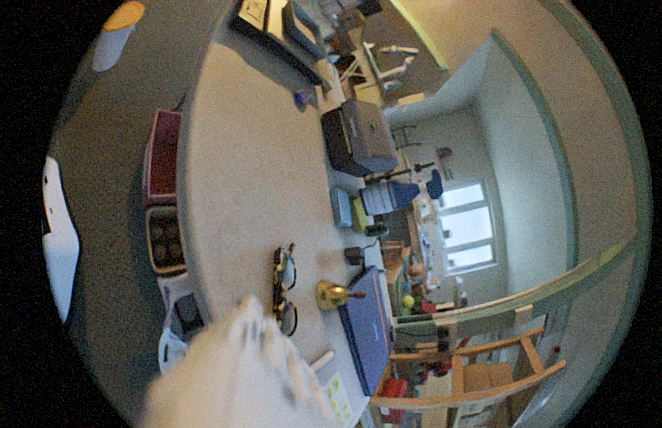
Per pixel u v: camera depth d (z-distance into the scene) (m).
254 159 0.250
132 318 0.304
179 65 0.590
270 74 0.305
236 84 0.225
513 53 0.782
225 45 0.195
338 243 0.423
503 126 1.688
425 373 0.842
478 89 1.948
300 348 0.238
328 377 0.265
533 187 1.368
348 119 0.440
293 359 0.078
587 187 0.562
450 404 0.327
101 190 0.276
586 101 0.341
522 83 0.930
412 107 2.474
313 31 0.430
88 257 0.179
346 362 0.329
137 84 0.366
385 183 0.578
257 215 0.238
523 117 1.173
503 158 1.995
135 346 0.254
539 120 0.928
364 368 0.345
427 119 2.928
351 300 0.371
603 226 0.413
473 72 1.589
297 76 0.403
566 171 0.728
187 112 0.168
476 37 1.080
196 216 0.158
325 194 0.418
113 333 0.179
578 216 0.680
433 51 1.696
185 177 0.154
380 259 0.673
